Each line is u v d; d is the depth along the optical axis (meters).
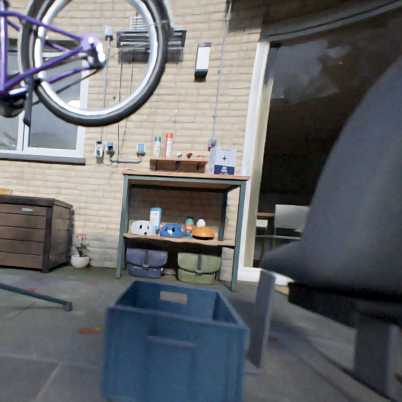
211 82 2.774
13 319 1.208
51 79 1.124
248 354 0.971
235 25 2.746
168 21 1.000
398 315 0.709
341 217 0.667
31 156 2.963
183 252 2.457
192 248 2.560
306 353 1.138
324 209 0.698
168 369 0.666
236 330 0.634
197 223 2.664
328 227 0.687
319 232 0.704
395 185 0.629
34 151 3.109
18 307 1.373
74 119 1.057
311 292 0.823
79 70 1.119
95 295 1.716
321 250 0.698
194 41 2.792
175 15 2.812
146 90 1.021
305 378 0.936
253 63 2.726
